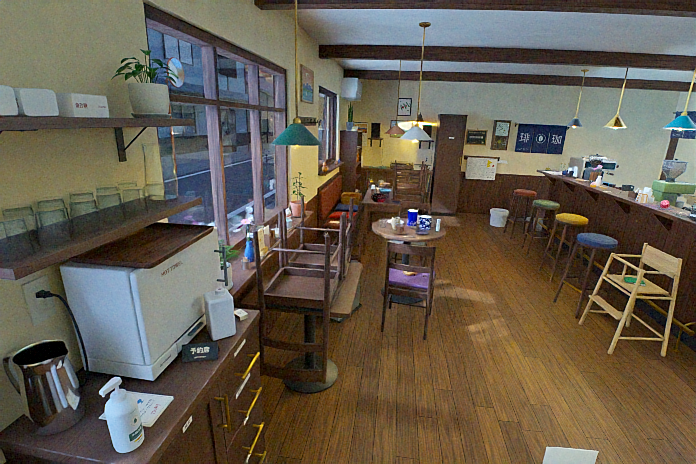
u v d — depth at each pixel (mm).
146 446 814
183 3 1432
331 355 2599
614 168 4790
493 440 1917
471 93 6365
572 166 5144
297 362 2476
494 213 6092
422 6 2045
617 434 1959
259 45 2239
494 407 2150
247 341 1354
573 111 6229
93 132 1052
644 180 6406
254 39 2156
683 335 2852
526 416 2085
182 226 1260
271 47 2446
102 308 951
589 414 2103
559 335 2931
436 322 3082
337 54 3797
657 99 5987
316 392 2224
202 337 1242
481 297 3561
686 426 2010
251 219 2241
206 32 1675
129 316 946
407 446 1870
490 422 2037
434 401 2189
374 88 6555
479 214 6958
